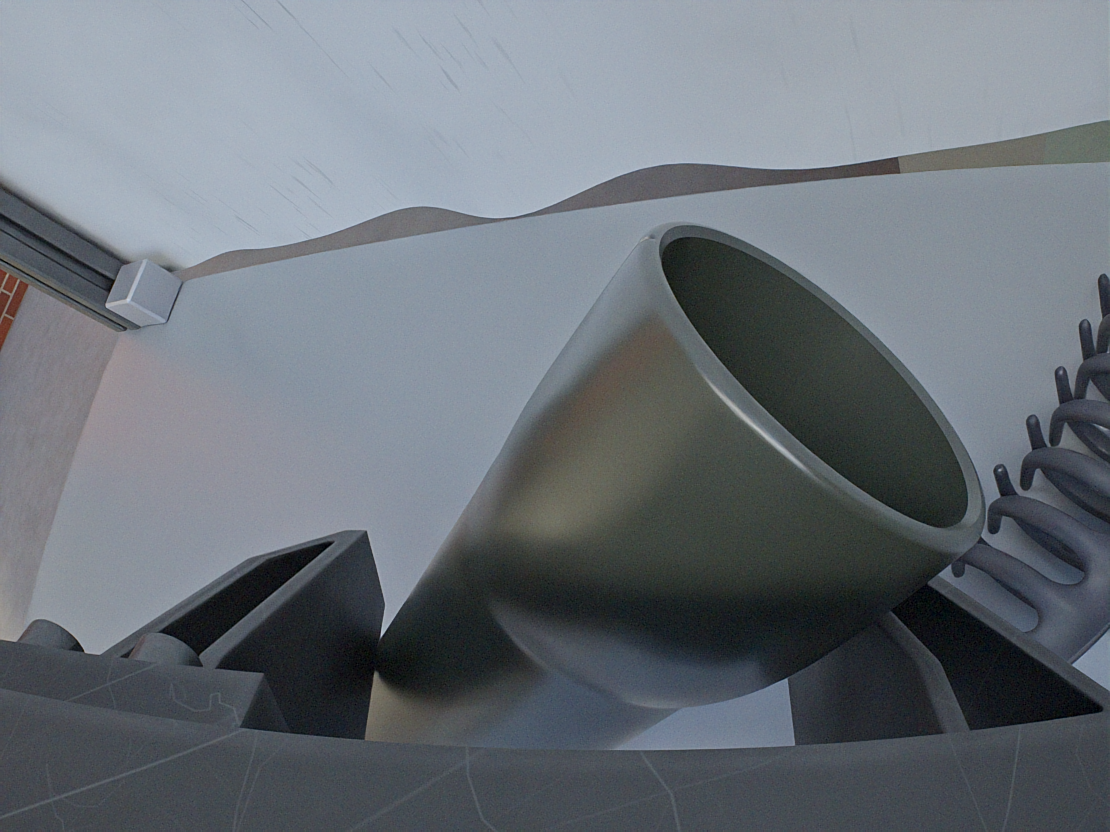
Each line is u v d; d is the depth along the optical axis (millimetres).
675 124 210
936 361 166
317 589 76
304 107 235
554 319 228
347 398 262
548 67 197
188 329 343
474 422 228
